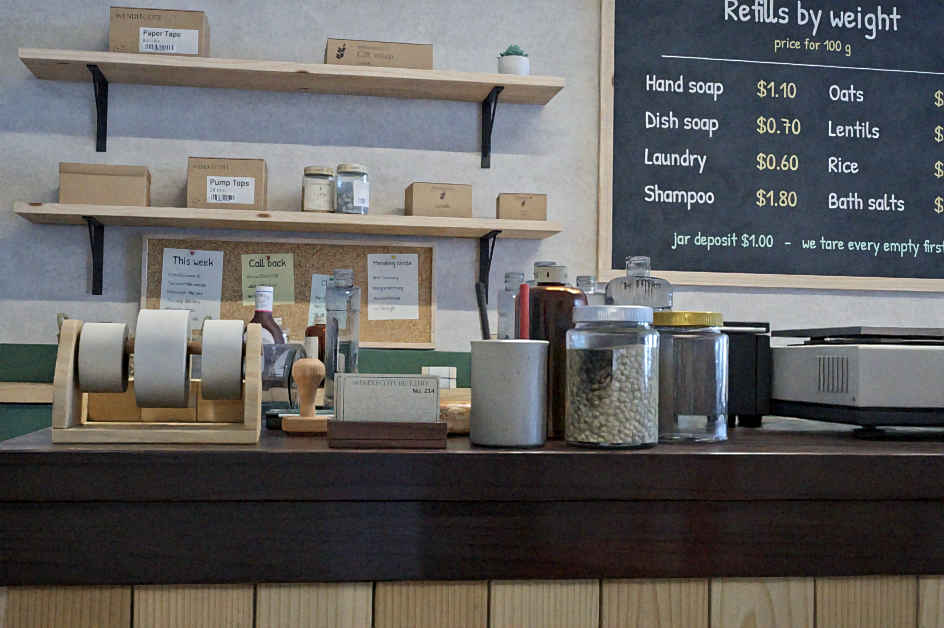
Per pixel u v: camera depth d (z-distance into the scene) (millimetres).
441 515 995
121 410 1111
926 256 3314
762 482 1017
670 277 3186
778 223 3249
